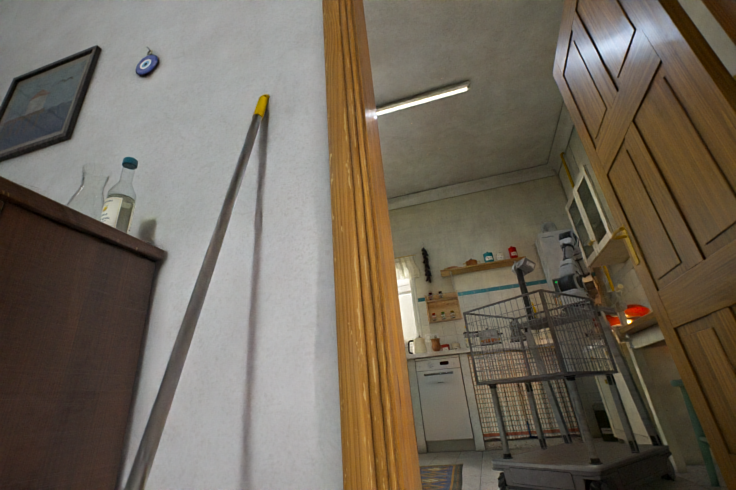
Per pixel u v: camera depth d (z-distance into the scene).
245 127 1.010
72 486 0.625
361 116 0.887
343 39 1.009
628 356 2.448
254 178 0.923
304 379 0.681
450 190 5.129
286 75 1.046
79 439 0.650
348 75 0.945
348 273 0.717
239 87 1.089
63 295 0.671
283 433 0.653
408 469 0.617
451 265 4.752
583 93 1.727
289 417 0.661
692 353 1.280
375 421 0.600
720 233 1.008
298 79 1.023
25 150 1.283
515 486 1.748
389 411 0.607
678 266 1.257
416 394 3.737
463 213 4.988
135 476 0.446
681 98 1.051
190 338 0.567
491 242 4.715
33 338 0.612
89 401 0.679
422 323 4.564
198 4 1.361
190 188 0.978
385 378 0.628
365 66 1.062
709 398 1.246
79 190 1.122
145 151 1.101
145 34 1.391
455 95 3.602
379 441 0.587
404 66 3.248
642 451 1.769
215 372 0.741
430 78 3.390
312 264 0.774
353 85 0.936
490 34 3.023
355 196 0.791
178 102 1.151
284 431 0.654
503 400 3.496
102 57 1.420
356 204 0.781
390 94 3.529
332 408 0.645
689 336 1.275
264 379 0.704
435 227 5.029
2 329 0.574
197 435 0.699
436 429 3.551
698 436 1.751
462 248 4.798
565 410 3.333
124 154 1.127
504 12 2.859
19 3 1.936
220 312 0.794
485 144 4.336
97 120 1.250
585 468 1.515
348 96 0.914
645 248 1.454
